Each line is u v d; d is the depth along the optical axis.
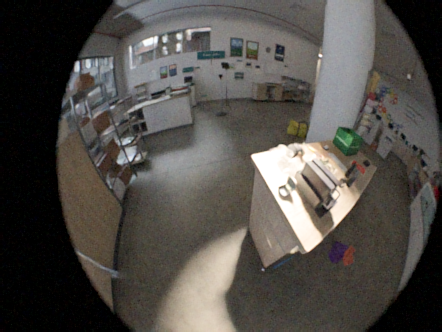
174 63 3.649
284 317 0.493
